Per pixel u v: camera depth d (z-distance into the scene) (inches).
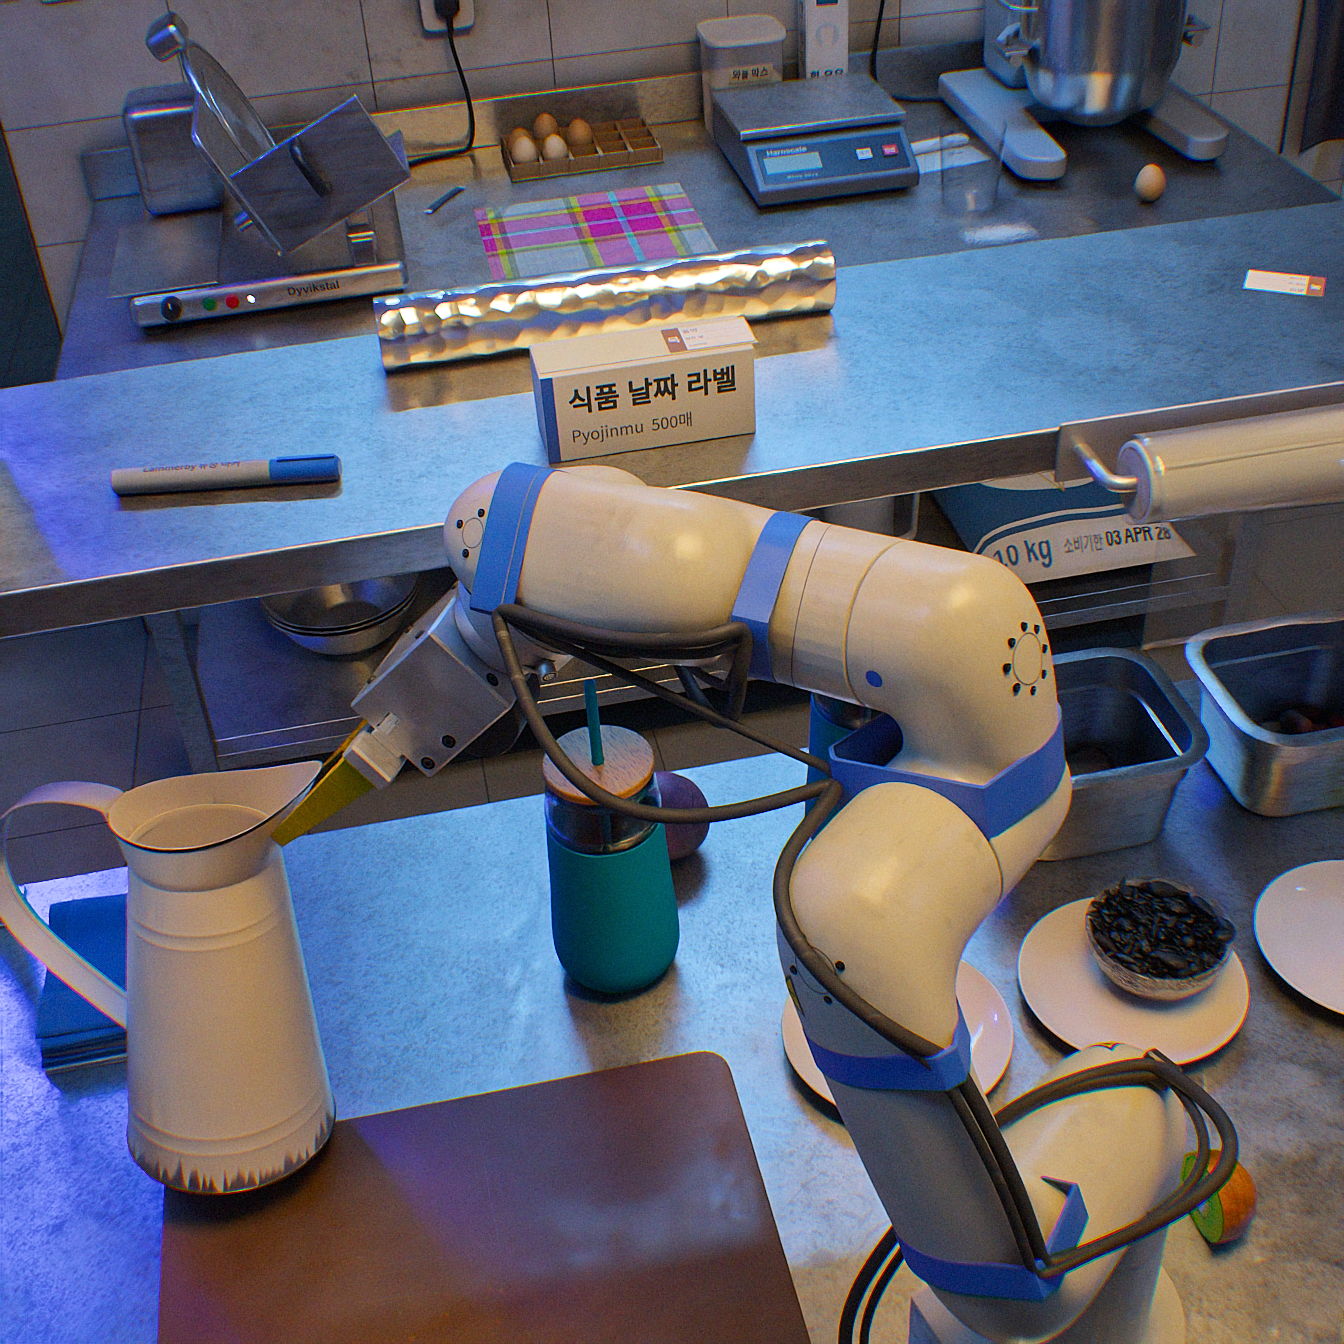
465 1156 44.38
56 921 51.12
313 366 42.99
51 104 103.34
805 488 37.68
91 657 124.55
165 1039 40.68
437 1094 46.79
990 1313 29.58
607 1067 47.22
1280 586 122.71
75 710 119.36
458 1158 44.34
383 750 36.30
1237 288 43.47
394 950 51.37
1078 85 96.27
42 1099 47.40
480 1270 41.57
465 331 41.55
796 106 100.20
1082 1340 35.06
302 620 110.05
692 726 113.71
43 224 107.55
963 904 27.97
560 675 106.26
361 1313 40.77
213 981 40.05
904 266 45.74
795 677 30.23
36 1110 47.09
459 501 32.63
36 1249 43.36
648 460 38.03
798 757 30.43
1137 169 99.11
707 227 95.67
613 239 94.99
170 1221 43.22
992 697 28.09
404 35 105.25
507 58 107.38
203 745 100.98
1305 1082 45.29
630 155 103.78
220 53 103.64
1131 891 48.60
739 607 29.47
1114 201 95.35
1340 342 40.72
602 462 38.08
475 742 36.73
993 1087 45.84
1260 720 57.41
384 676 35.41
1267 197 94.64
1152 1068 32.04
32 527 37.34
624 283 42.00
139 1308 41.80
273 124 105.86
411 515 36.72
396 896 53.27
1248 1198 40.50
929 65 111.52
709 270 42.28
